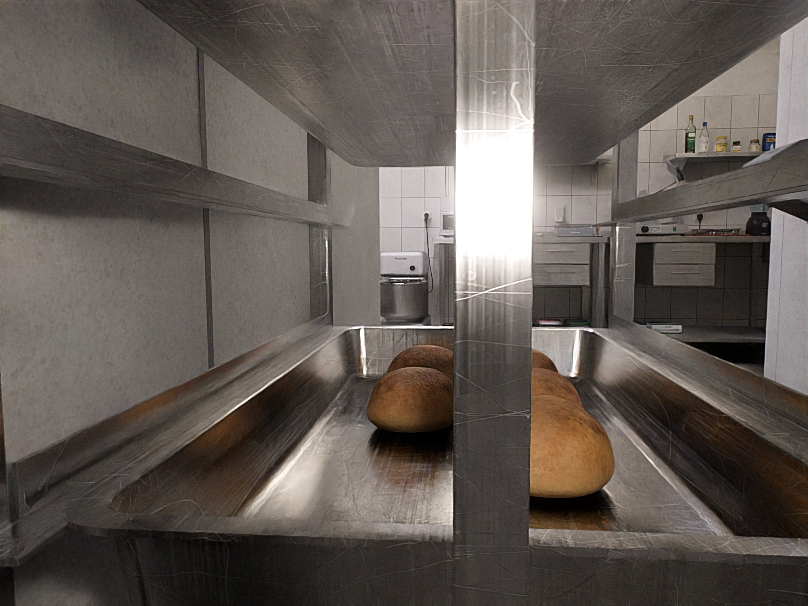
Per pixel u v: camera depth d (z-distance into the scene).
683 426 0.396
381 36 0.261
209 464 0.312
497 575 0.179
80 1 0.448
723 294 4.526
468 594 0.181
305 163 1.025
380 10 0.233
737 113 4.401
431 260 4.780
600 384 0.620
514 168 0.168
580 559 0.198
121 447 0.273
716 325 4.553
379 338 0.709
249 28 0.251
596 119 0.431
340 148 0.551
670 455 0.413
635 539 0.189
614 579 0.199
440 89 0.348
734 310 4.527
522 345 0.172
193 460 0.295
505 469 0.176
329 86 0.341
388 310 4.112
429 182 4.727
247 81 0.330
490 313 0.172
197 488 0.296
